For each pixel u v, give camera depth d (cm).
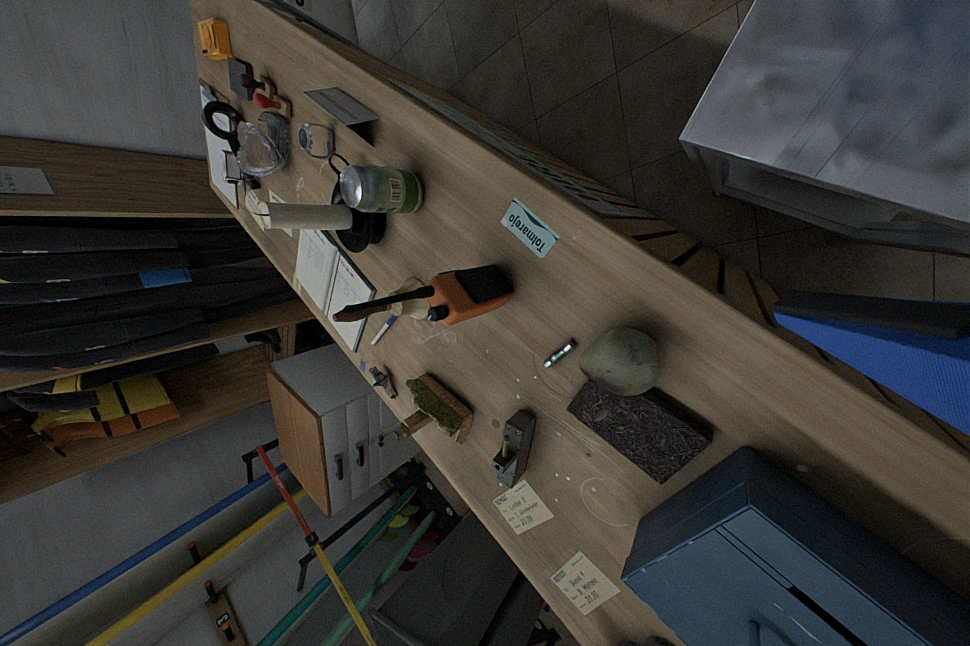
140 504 220.0
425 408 54.5
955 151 26.9
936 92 26.7
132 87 143.1
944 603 24.2
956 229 42.8
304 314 229.4
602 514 45.6
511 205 41.6
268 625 203.2
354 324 73.4
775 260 94.6
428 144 47.4
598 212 53.1
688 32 93.3
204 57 87.8
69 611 145.6
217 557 173.6
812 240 88.9
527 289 43.5
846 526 27.4
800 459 30.0
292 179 75.4
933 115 27.1
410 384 58.3
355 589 233.1
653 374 30.6
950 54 25.9
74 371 146.3
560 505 50.2
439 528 260.7
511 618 152.0
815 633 24.8
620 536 44.7
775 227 92.8
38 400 152.9
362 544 208.1
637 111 105.8
